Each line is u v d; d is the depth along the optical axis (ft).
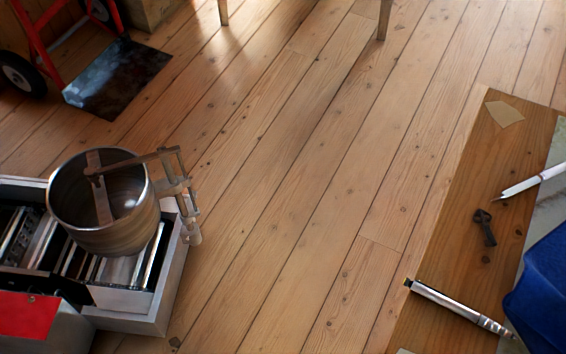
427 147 5.521
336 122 5.727
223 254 4.787
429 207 5.081
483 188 2.247
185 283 4.621
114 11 6.057
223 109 5.840
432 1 6.981
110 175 3.989
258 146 5.529
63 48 6.441
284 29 6.646
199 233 4.486
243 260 4.752
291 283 4.620
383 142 5.560
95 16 6.530
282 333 4.358
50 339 3.579
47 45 6.437
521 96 5.956
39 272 3.985
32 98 5.879
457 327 1.891
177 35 6.579
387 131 5.649
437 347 1.849
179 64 6.268
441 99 5.929
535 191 2.237
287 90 6.014
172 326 4.394
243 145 5.539
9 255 4.238
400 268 4.703
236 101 5.912
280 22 6.727
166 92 5.995
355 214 5.036
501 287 1.981
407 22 6.726
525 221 2.151
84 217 3.988
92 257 4.641
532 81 6.097
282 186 5.230
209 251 4.805
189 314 4.455
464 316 1.893
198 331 4.370
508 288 1.979
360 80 6.108
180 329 4.379
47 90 5.755
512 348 1.844
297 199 5.139
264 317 4.439
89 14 6.246
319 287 4.597
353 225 4.965
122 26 6.278
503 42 6.496
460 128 5.672
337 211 5.056
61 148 5.517
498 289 1.976
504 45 6.463
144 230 3.654
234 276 4.660
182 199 3.991
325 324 4.403
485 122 2.467
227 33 6.601
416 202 5.117
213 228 4.947
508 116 2.486
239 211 5.057
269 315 4.449
